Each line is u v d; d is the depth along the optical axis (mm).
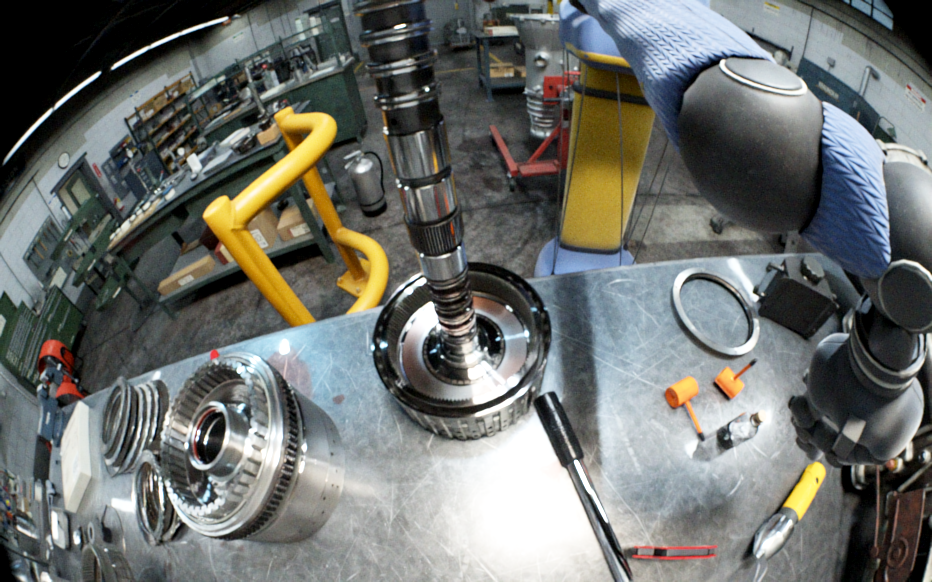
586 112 974
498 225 1985
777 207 93
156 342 1760
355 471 433
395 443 452
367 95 3871
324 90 2197
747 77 69
